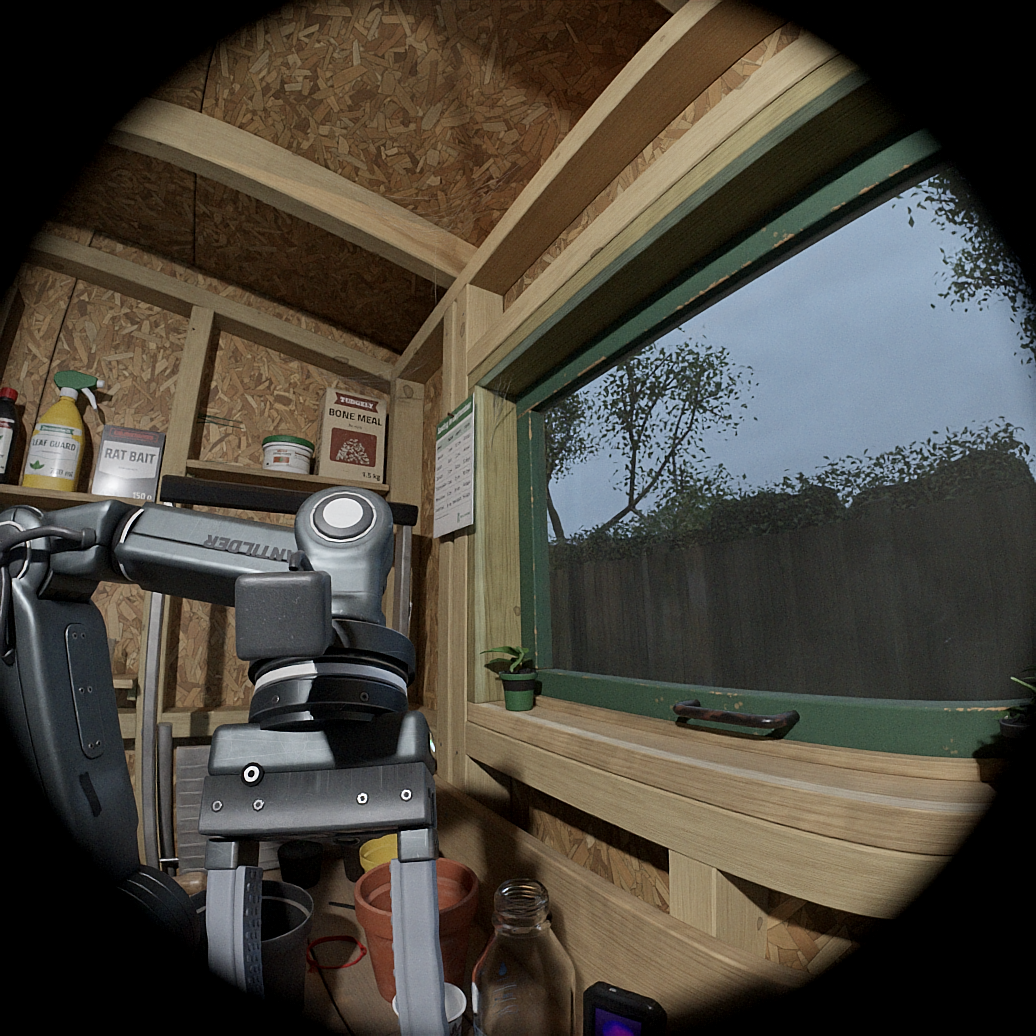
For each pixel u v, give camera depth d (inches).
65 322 36.02
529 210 27.41
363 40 23.63
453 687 28.88
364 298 45.63
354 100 27.35
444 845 26.17
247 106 27.71
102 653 10.50
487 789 26.97
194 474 37.62
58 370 35.28
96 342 37.29
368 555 8.81
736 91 14.86
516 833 20.77
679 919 13.61
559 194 26.27
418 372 45.95
